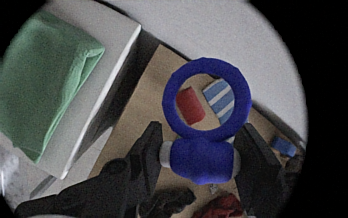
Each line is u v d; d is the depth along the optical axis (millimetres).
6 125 304
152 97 376
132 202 62
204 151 66
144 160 62
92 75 315
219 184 441
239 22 182
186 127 77
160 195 405
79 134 334
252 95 370
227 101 393
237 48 239
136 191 61
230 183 446
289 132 429
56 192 1285
